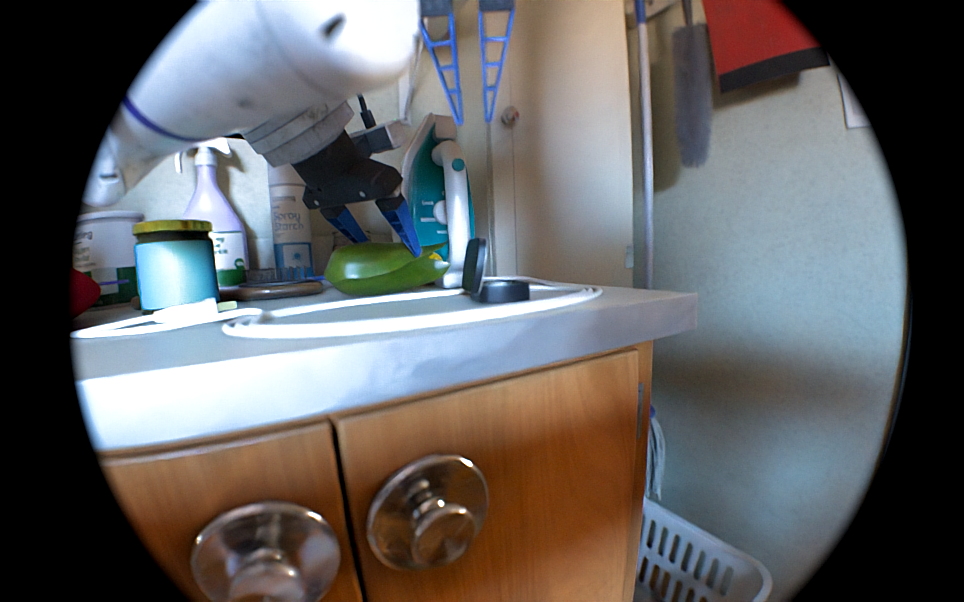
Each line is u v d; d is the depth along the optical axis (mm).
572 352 256
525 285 320
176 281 303
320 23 108
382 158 736
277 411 170
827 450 650
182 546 172
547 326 243
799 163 654
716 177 817
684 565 981
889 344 540
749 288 781
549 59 727
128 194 530
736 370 825
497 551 279
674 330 311
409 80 742
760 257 752
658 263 991
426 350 204
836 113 569
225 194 609
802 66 563
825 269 639
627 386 329
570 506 312
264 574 170
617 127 836
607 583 356
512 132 704
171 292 301
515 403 271
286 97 141
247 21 105
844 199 590
